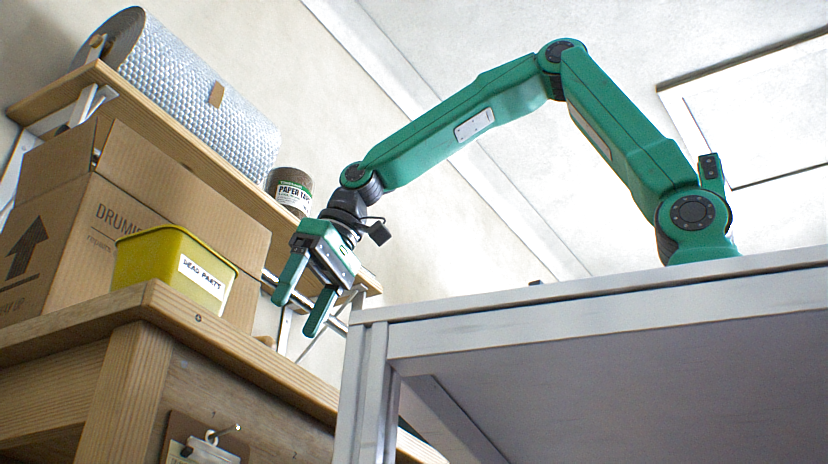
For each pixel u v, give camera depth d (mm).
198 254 872
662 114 2707
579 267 3503
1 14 1456
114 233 1049
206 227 1189
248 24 2074
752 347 730
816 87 2553
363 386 716
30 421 826
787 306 605
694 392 817
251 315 1220
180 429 790
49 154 1123
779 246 3285
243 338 852
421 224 2569
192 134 1442
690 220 956
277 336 1854
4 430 844
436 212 2677
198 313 808
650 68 2543
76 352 844
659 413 866
